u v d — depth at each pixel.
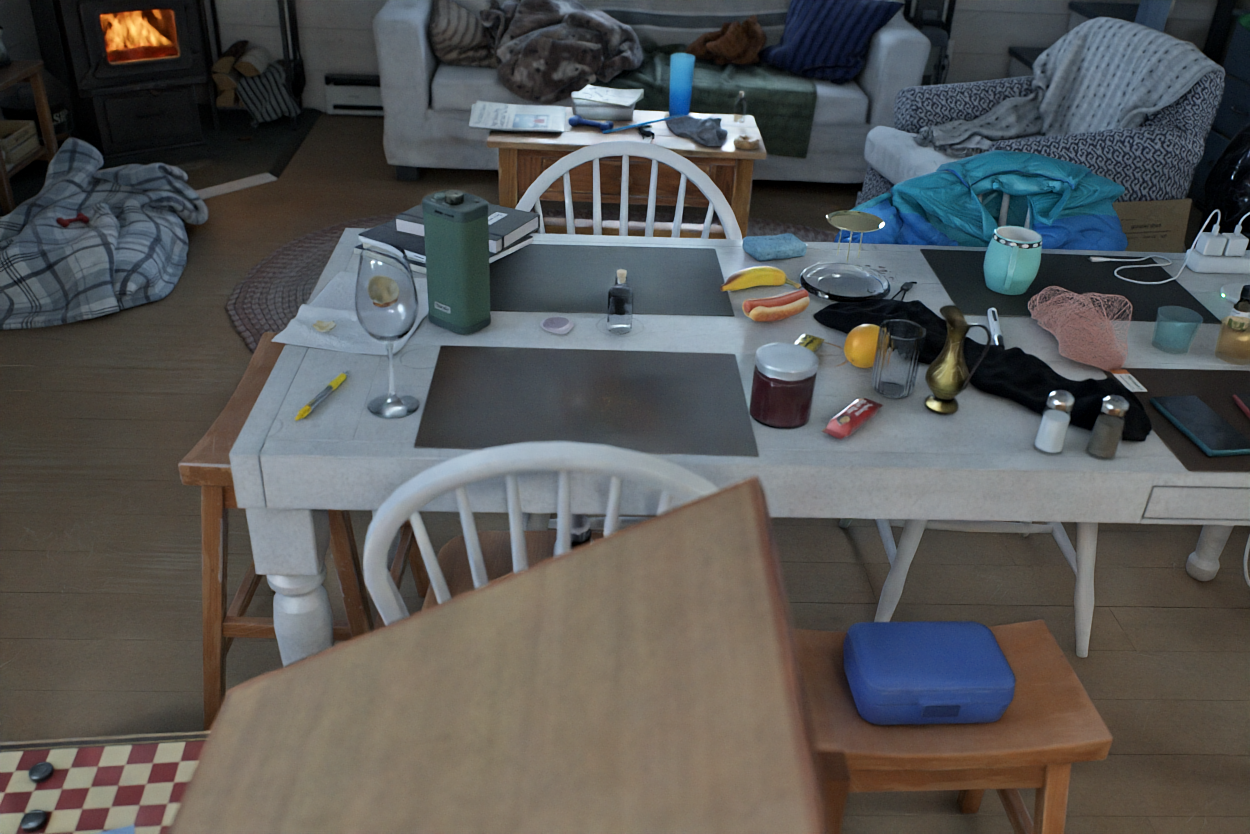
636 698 0.783
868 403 1.559
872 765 1.445
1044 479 1.475
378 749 0.874
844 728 1.467
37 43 4.831
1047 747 1.454
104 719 2.003
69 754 1.448
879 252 2.111
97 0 4.285
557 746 0.781
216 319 3.411
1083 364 1.741
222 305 3.497
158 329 3.336
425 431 1.476
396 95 4.365
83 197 3.799
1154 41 3.515
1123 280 2.041
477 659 0.909
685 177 2.170
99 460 2.718
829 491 1.473
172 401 2.977
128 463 2.713
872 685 1.445
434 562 1.313
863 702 1.462
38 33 4.596
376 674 0.961
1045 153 3.325
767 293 1.923
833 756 1.020
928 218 2.203
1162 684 2.206
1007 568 2.509
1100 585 2.471
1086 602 2.204
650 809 0.695
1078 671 2.228
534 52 4.262
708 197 2.175
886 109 4.460
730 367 1.674
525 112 3.686
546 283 1.911
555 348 1.701
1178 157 3.428
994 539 2.603
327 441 1.448
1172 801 1.952
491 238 1.902
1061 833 1.536
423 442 1.452
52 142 4.312
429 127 4.439
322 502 1.455
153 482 2.648
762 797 0.662
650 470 1.191
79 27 4.311
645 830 0.683
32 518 2.506
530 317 1.797
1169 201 3.497
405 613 1.417
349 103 5.317
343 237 2.055
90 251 3.402
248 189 4.419
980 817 1.902
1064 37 3.946
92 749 1.457
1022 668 1.576
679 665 0.790
